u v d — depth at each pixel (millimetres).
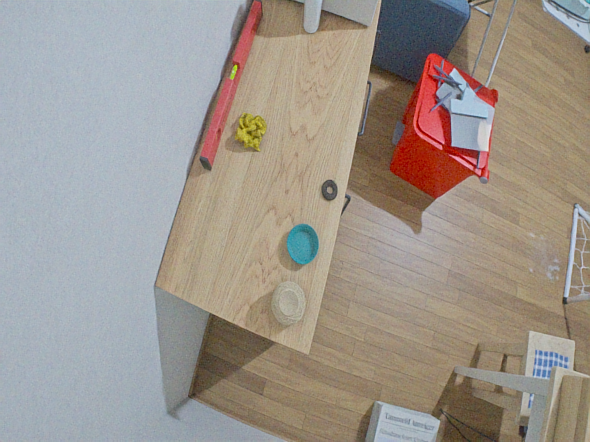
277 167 820
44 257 362
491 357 1450
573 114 1786
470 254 1572
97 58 379
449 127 1257
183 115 705
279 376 1453
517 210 1625
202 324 1367
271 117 851
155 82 548
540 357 1023
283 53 897
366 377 1448
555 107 1792
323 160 824
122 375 669
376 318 1509
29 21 253
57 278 396
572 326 1465
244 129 815
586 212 1540
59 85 324
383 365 1459
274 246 777
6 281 298
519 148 1714
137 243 630
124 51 434
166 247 776
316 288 755
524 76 1839
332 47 903
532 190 1653
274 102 861
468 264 1561
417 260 1568
